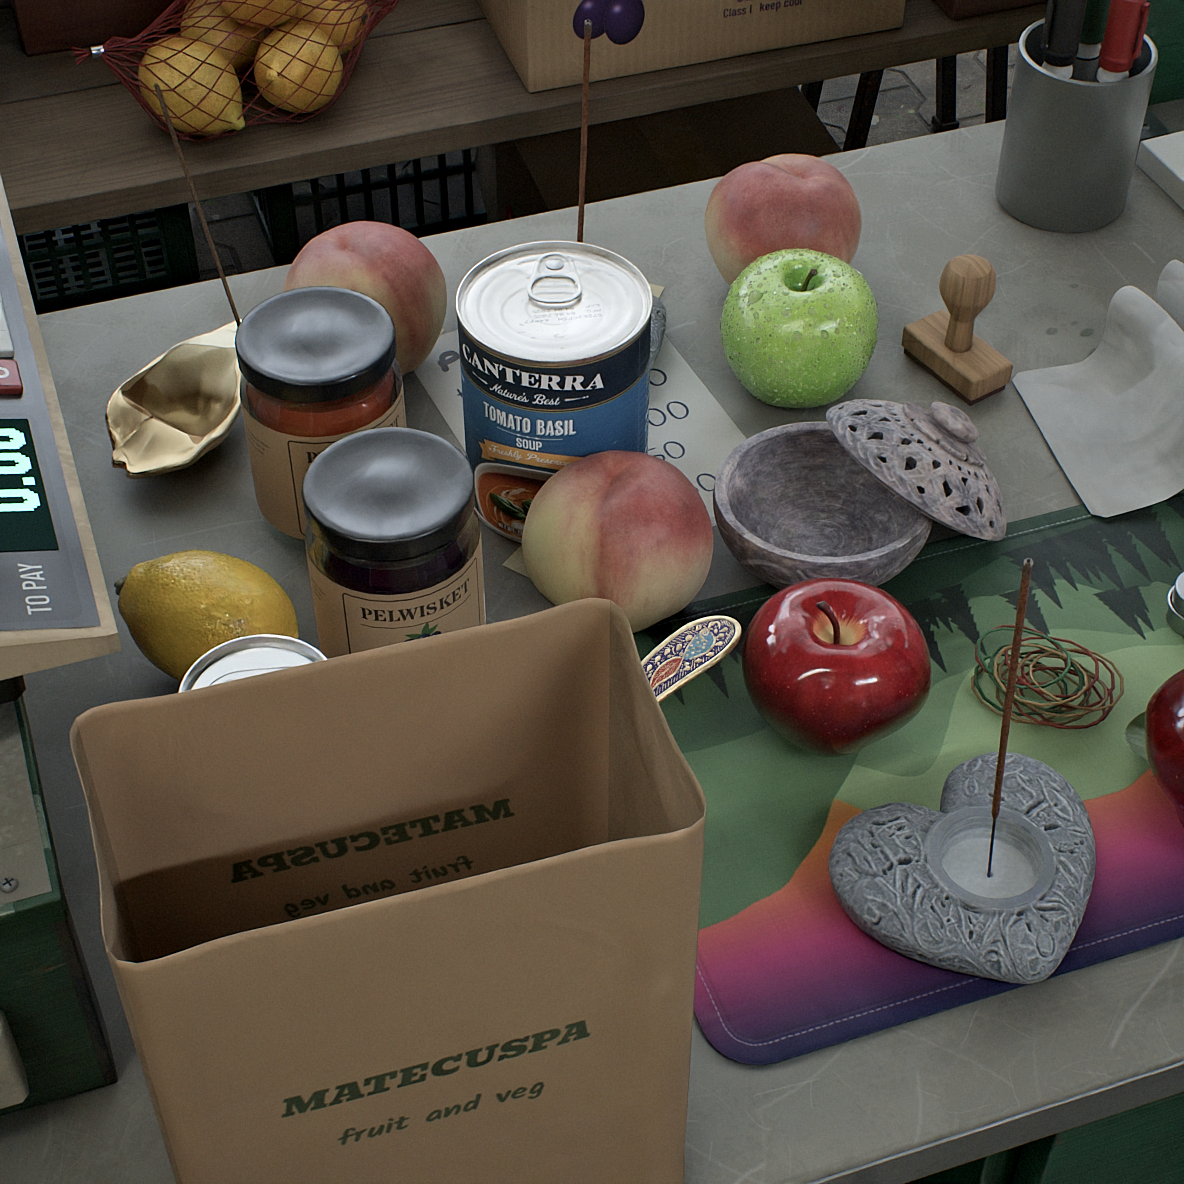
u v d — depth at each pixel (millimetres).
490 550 964
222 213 2656
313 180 2500
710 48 1529
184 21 1482
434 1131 647
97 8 1533
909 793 859
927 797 858
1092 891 824
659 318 1054
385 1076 616
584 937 597
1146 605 935
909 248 1129
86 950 807
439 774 670
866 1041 778
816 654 827
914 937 786
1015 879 813
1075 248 1129
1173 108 1227
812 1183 740
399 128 1476
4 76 1525
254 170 1451
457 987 595
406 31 1572
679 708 892
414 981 586
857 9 1546
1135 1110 795
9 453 749
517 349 894
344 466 848
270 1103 609
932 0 1601
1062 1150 798
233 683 611
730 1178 738
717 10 1508
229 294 1012
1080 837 816
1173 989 794
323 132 1473
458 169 2559
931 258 1123
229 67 1433
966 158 1190
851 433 924
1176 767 800
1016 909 788
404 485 839
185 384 1020
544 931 588
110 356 1064
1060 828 817
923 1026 783
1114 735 881
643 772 644
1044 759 872
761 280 1003
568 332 904
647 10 1489
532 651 641
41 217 1420
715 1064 771
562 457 925
